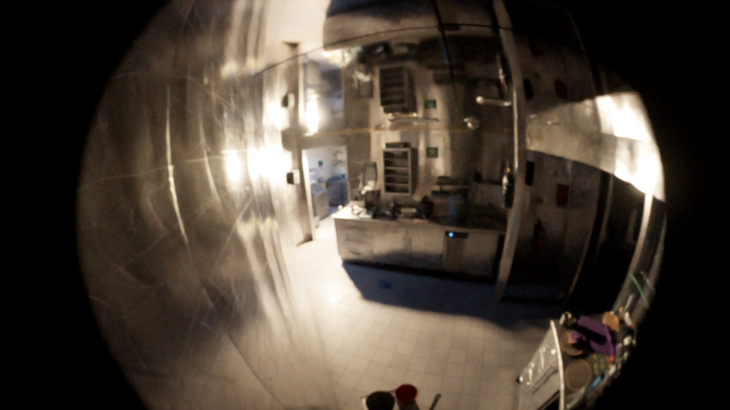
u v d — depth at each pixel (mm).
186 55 77
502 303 2638
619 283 1894
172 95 75
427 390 1629
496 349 1929
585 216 1972
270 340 241
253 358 155
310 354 732
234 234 208
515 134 2062
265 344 212
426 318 2636
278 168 1255
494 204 3348
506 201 2304
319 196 6076
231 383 92
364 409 1376
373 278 3606
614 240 2103
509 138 2910
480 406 1297
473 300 2827
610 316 820
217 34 119
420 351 2136
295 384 278
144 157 57
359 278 3626
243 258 227
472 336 2210
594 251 2653
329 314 2819
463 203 3225
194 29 71
